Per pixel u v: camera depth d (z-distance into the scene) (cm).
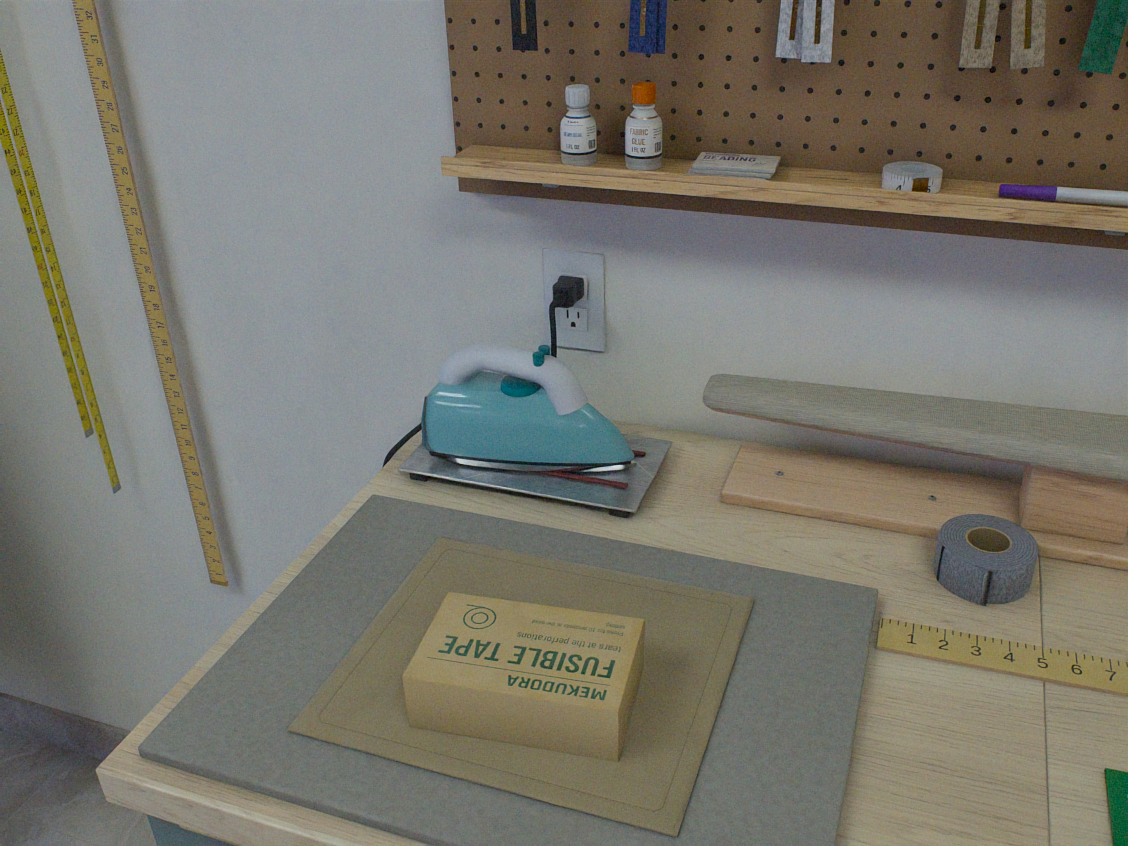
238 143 121.8
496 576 94.2
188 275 134.0
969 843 69.8
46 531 170.2
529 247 115.3
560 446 107.4
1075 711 79.9
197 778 76.5
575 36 100.1
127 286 138.5
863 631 86.7
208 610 165.4
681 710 79.4
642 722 78.4
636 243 110.7
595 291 114.5
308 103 116.2
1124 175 89.6
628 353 117.4
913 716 80.0
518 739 76.4
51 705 195.5
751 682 82.0
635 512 102.6
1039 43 83.1
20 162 130.0
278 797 74.4
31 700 197.2
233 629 90.9
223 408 143.1
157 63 120.4
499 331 121.9
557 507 106.0
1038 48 83.3
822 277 105.6
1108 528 95.1
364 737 77.8
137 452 153.4
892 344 106.4
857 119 94.9
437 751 76.4
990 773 74.9
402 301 124.5
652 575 94.0
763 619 88.4
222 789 75.6
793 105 96.3
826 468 108.3
